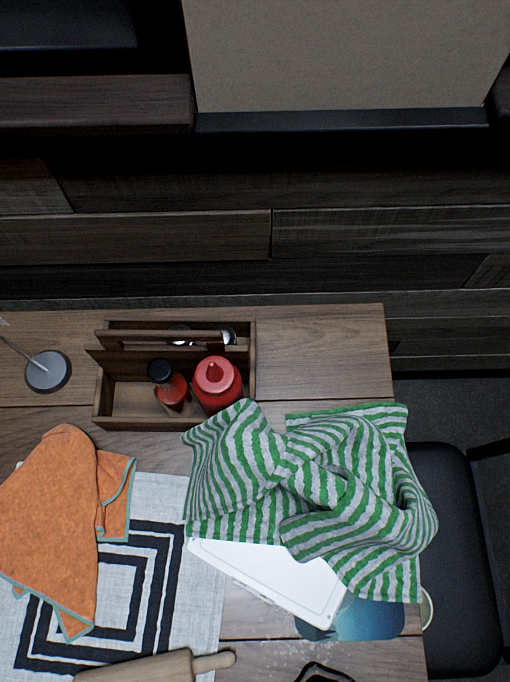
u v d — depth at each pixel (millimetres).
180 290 896
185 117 490
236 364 638
